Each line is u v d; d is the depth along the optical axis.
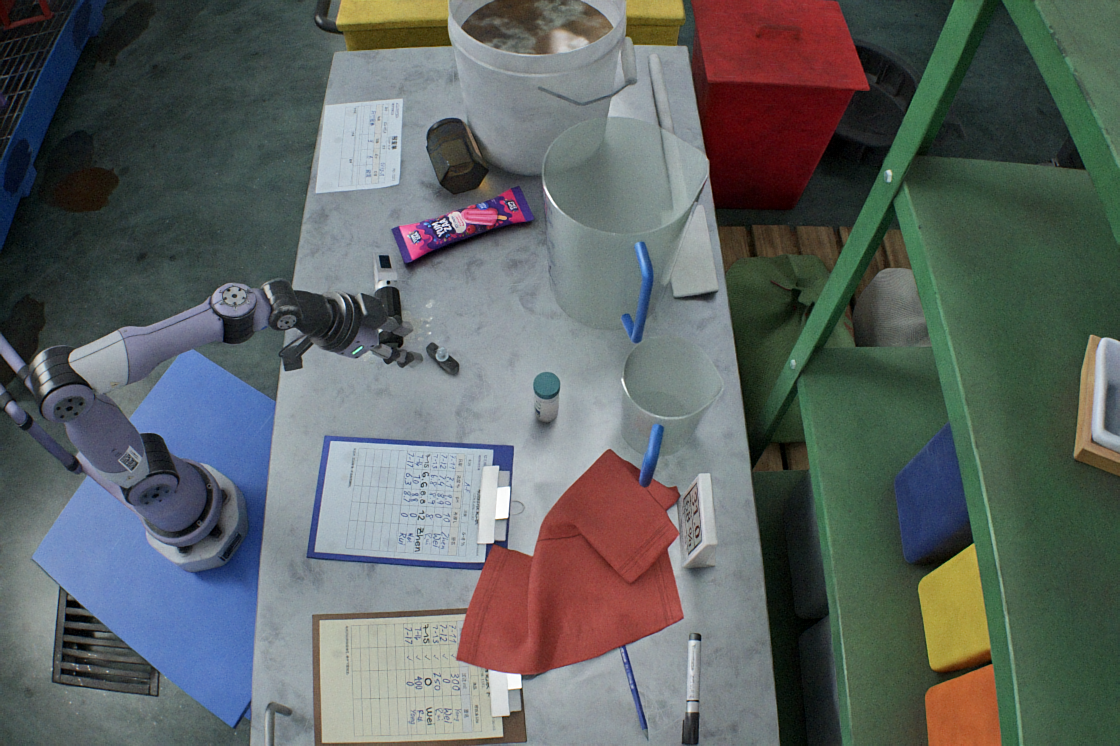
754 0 2.022
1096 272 0.648
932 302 0.637
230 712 1.052
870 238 0.753
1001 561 0.532
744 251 2.130
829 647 1.073
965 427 0.585
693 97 1.409
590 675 0.980
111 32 2.706
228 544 1.127
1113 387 0.571
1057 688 0.490
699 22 1.969
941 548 0.814
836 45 1.958
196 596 1.124
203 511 1.081
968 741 0.692
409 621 0.998
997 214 0.670
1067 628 0.509
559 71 1.111
